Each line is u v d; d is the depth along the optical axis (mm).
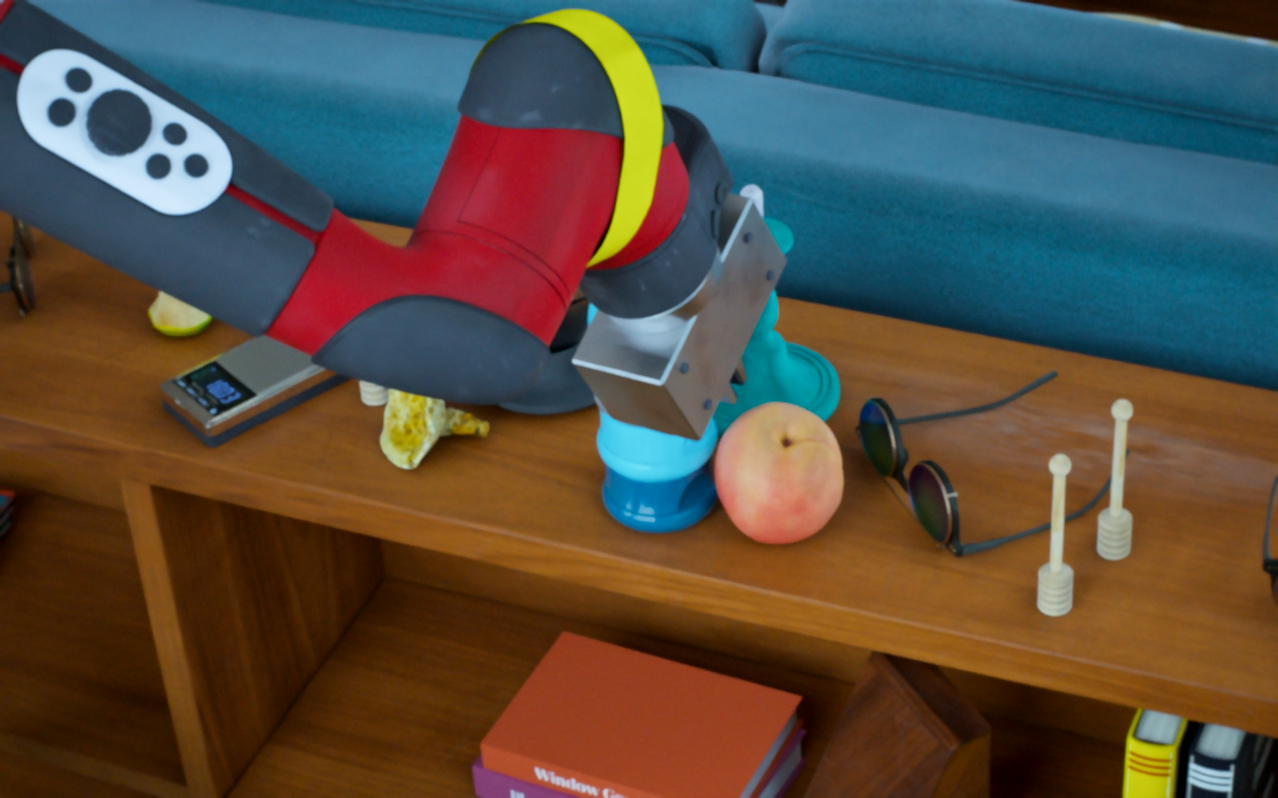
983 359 1897
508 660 2182
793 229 1980
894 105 2034
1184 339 1902
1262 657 1646
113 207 1326
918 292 1967
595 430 1861
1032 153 1972
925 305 1970
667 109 1539
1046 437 1826
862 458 1820
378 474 1839
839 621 1715
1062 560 1728
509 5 2125
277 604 2106
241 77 2132
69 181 1320
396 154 2084
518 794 2039
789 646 2140
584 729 2036
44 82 1311
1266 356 1883
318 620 2174
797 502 1715
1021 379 1876
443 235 1387
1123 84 1973
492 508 1804
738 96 2056
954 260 1942
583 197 1408
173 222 1330
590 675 2082
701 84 2073
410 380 1383
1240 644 1656
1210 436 1815
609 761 2008
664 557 1755
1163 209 1907
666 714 2044
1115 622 1680
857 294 1988
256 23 2193
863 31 2045
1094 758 2054
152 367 1950
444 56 2130
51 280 2045
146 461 1881
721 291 1574
